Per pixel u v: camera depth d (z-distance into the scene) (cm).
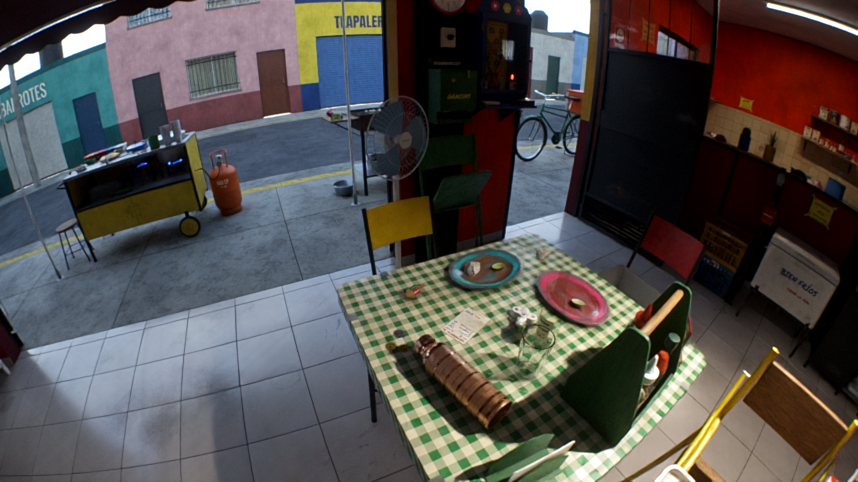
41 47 134.3
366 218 129.2
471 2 166.4
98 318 181.4
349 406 142.1
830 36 107.2
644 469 75.7
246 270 237.0
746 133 157.4
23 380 119.4
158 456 108.0
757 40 233.7
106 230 242.5
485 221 253.9
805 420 29.3
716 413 48.3
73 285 213.6
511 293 94.9
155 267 240.4
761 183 160.0
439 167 200.5
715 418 49.3
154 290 213.2
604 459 49.3
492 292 95.6
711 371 135.2
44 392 118.1
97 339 163.9
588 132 264.0
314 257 251.5
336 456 120.1
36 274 225.8
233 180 312.1
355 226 294.2
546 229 284.5
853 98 124.0
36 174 582.7
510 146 230.2
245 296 210.4
